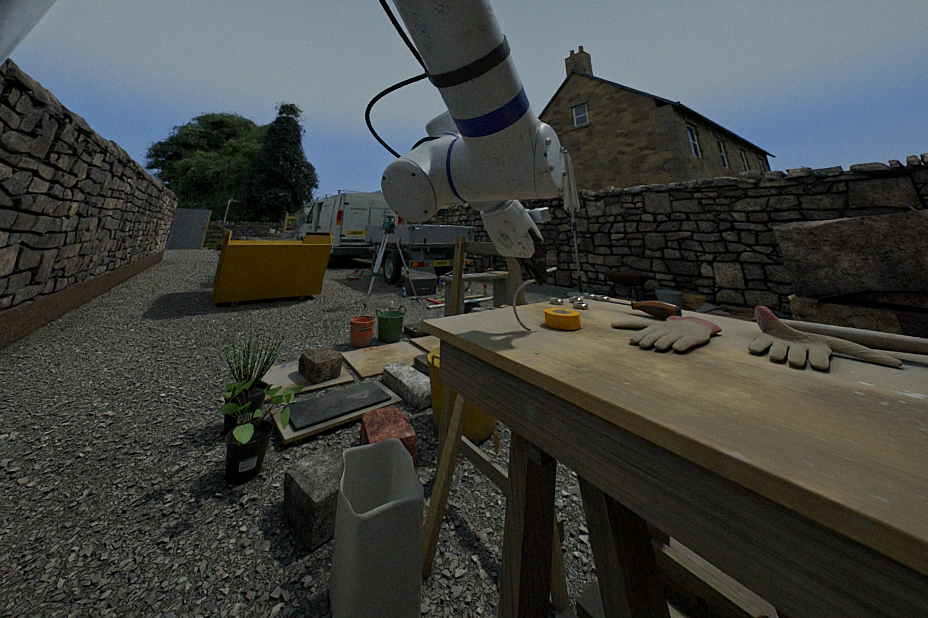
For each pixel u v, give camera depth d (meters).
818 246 0.928
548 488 0.482
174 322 3.243
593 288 5.283
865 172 3.408
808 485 0.225
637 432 0.308
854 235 0.874
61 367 2.154
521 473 0.467
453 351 0.558
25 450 1.352
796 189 3.792
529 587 0.447
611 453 0.331
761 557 0.238
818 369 0.429
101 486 1.170
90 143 3.141
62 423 1.530
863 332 0.493
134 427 1.515
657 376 0.398
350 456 0.942
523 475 0.464
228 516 1.058
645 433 0.303
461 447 1.197
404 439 1.282
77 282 3.689
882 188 3.298
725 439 0.275
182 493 1.136
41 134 2.306
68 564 0.894
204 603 0.808
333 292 5.029
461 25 0.318
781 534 0.233
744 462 0.248
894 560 0.196
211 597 0.822
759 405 0.332
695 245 4.491
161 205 7.587
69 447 1.375
